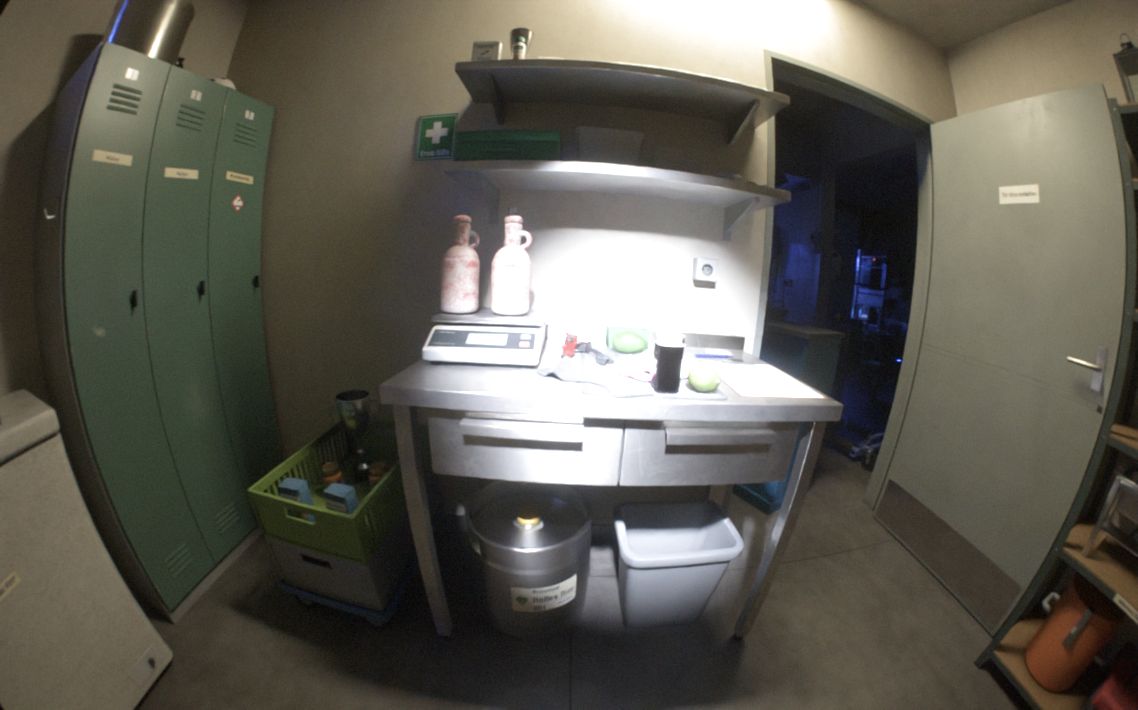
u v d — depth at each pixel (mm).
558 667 881
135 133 417
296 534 773
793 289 3011
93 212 356
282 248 1179
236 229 985
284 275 1205
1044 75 451
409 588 1108
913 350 1442
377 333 1275
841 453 2312
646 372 830
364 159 1122
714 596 1173
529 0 994
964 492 993
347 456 1291
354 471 1140
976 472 950
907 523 1287
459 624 997
